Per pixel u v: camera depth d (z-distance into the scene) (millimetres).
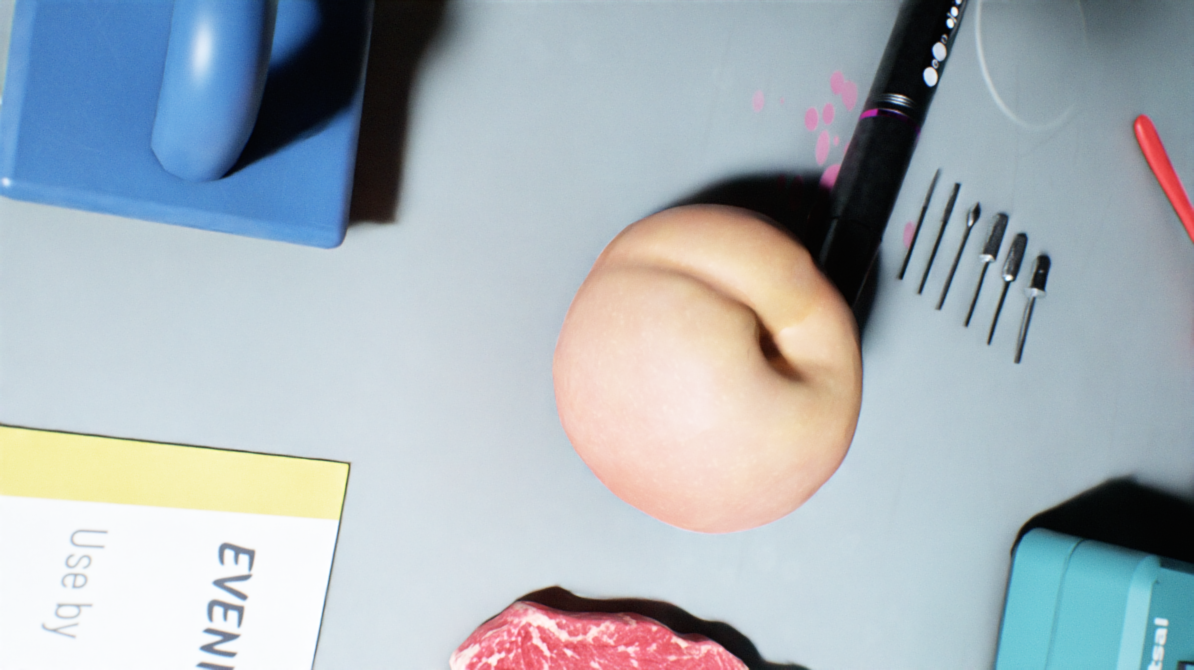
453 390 225
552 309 239
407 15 217
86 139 165
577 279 243
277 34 182
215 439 197
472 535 229
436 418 223
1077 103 360
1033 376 349
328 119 188
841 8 291
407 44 217
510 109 231
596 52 244
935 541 322
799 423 179
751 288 186
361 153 212
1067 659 308
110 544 186
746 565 276
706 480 182
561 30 238
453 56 223
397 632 219
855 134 285
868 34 298
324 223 188
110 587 186
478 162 227
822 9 287
